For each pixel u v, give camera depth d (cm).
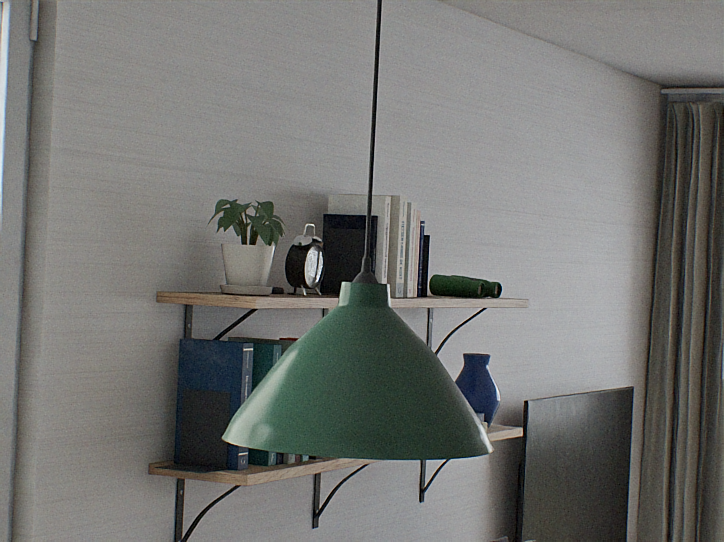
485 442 208.9
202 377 333.7
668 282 614.5
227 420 330.4
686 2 427.4
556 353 532.3
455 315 462.6
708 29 471.8
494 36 477.8
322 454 197.5
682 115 609.0
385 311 211.1
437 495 457.3
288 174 378.7
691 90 609.0
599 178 560.5
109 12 316.9
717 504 602.6
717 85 606.8
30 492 303.9
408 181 433.0
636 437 607.2
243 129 360.9
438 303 397.5
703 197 603.8
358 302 210.6
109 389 322.1
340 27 397.2
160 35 332.0
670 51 521.5
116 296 322.8
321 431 198.8
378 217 381.4
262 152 368.3
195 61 343.4
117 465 325.5
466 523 475.5
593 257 558.7
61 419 309.4
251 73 362.8
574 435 525.7
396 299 377.6
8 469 300.2
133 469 330.3
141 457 332.6
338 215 383.9
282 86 374.6
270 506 378.1
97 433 319.4
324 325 210.3
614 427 559.2
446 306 401.5
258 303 324.7
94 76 313.6
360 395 201.2
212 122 350.0
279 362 211.1
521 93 497.4
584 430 533.6
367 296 210.6
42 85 304.2
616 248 578.8
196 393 333.8
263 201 369.5
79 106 310.0
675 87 619.5
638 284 601.6
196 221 346.3
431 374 207.2
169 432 340.9
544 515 505.8
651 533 615.4
